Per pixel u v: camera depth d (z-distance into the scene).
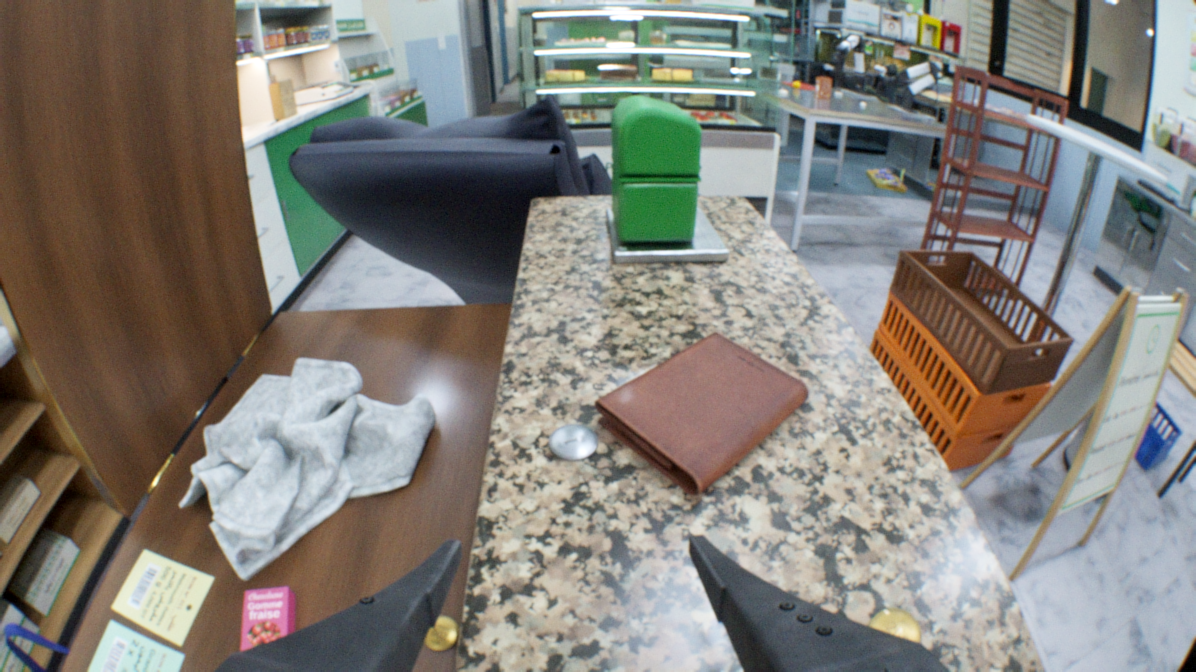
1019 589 0.838
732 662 0.164
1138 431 0.686
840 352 0.331
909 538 0.197
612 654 0.174
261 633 0.288
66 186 0.276
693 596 0.194
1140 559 0.688
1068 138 0.930
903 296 1.470
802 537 0.211
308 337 0.657
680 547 0.216
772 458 0.256
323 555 0.370
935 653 0.143
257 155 1.903
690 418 0.266
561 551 0.219
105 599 0.291
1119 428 0.680
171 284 0.452
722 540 0.217
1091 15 3.606
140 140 0.363
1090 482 0.742
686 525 0.226
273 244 2.082
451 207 0.682
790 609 0.087
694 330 0.365
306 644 0.076
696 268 0.448
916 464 0.236
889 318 1.578
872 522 0.210
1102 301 1.989
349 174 0.718
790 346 0.341
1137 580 0.640
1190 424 0.985
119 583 0.310
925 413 1.336
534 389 0.320
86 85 0.270
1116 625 0.577
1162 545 0.666
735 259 0.460
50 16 0.200
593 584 0.204
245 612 0.301
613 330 0.371
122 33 0.292
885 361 1.730
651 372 0.301
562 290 0.425
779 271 0.437
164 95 0.382
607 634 0.182
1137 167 0.727
